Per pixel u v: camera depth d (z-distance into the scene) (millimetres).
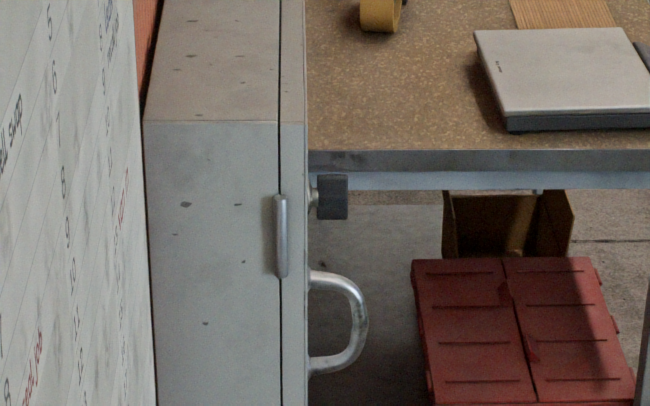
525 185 2061
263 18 852
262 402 821
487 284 2557
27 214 396
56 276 443
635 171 2055
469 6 2424
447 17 2385
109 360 570
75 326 482
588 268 2603
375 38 2314
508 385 2316
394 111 2103
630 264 3425
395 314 2880
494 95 2108
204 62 801
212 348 804
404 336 2819
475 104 2124
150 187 758
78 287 489
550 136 2044
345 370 2726
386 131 2051
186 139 746
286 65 802
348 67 2224
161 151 748
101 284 547
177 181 756
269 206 765
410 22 2367
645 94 2054
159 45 819
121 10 616
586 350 2397
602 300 2519
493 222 3039
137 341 672
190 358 807
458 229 3043
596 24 2357
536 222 3043
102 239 551
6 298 366
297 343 804
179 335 799
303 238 774
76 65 487
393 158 2013
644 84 2081
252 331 800
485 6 2425
